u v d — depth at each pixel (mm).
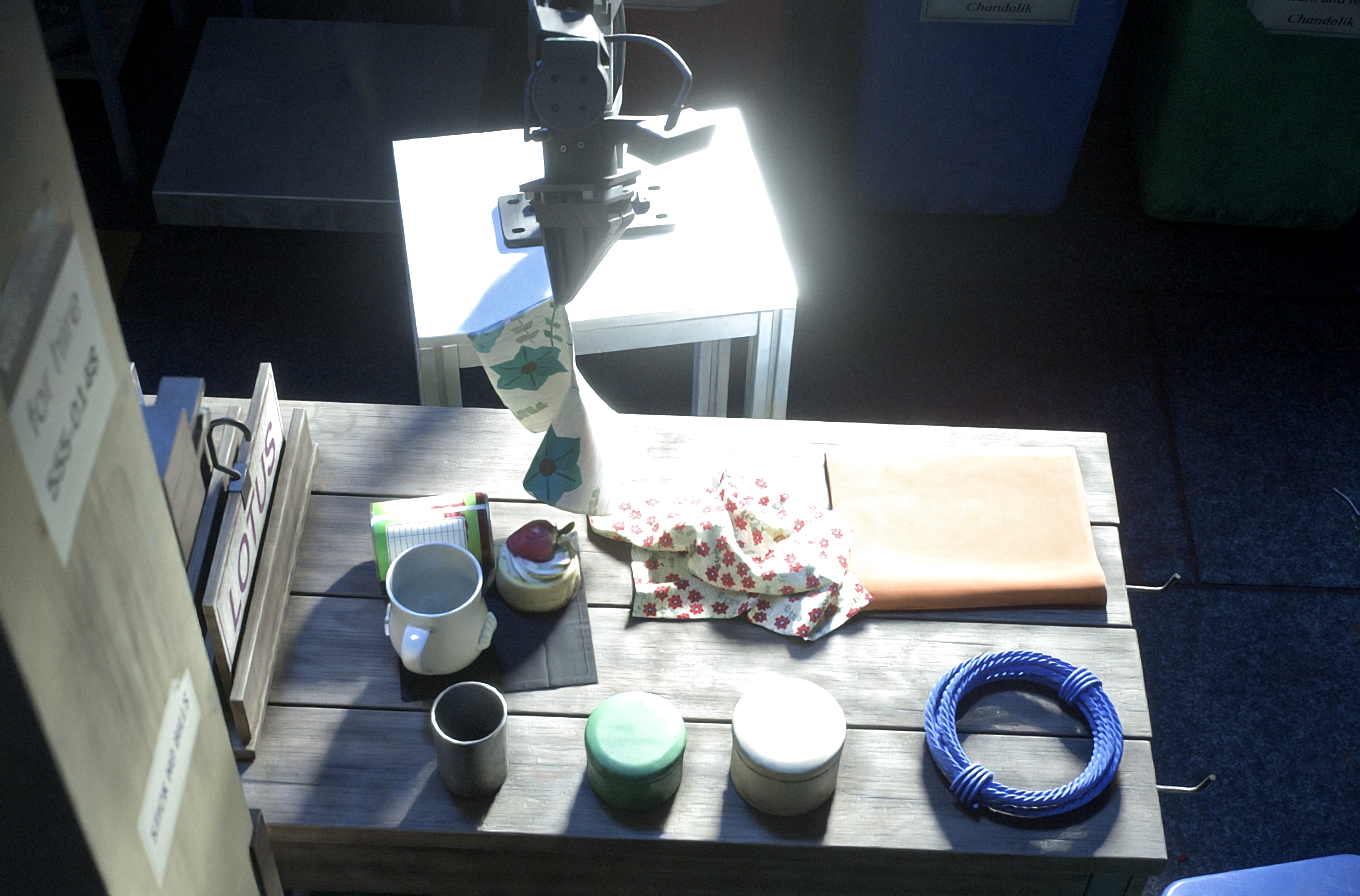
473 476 1918
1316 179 3267
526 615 1806
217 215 3250
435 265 2069
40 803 939
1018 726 1740
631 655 1781
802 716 1650
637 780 1632
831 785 1672
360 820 1660
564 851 1673
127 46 3321
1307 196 3299
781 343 2100
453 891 1774
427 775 1691
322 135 3323
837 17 3476
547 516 1887
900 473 1924
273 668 1754
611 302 2039
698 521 1831
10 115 828
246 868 1351
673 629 1801
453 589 1772
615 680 1762
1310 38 3033
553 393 1814
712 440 1958
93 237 950
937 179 3297
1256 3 2986
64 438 914
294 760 1697
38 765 918
